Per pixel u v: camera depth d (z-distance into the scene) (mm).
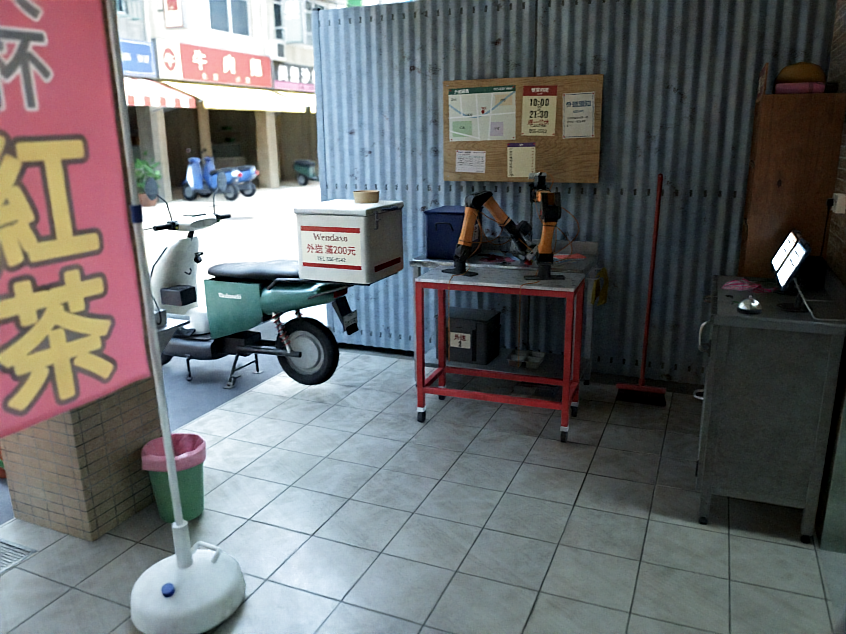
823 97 2819
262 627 2129
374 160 4484
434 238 3919
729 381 2495
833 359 2326
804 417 2422
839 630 1253
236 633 2103
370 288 4737
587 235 4048
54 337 1709
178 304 4177
